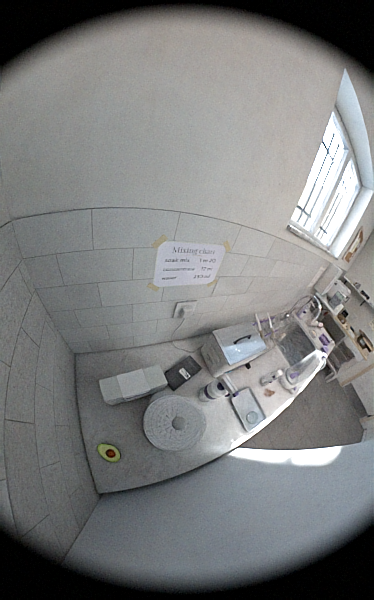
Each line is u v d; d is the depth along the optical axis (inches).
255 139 8.40
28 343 9.09
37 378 9.06
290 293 37.09
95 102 3.57
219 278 21.30
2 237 5.65
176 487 9.83
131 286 16.88
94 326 19.19
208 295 23.25
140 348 26.98
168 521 3.97
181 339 30.49
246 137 8.22
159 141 7.49
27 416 5.62
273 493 4.28
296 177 12.27
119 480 9.79
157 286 18.27
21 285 8.87
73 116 3.73
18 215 6.57
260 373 27.98
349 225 29.45
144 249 14.21
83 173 7.30
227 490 6.99
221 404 22.07
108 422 15.97
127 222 11.61
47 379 10.84
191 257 16.91
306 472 4.54
